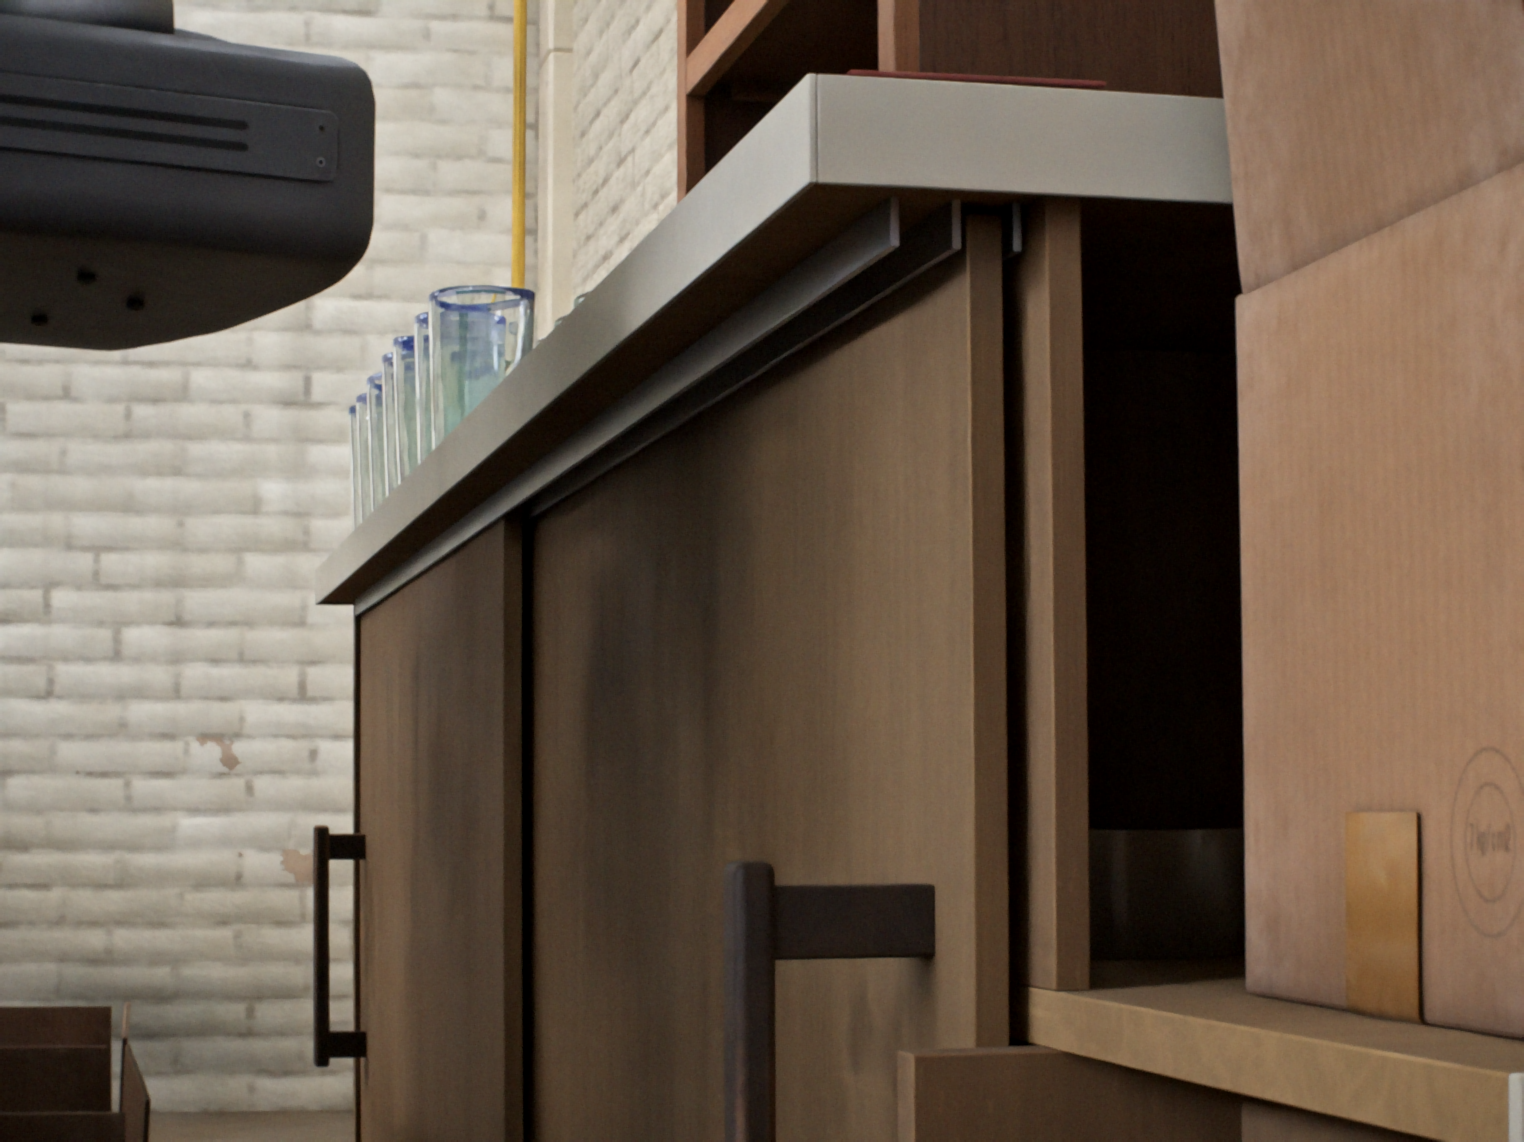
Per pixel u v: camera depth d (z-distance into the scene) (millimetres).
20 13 1084
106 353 6633
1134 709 1233
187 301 1183
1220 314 1156
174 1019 6554
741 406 1252
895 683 1010
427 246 6833
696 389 1318
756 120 2842
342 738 6700
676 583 1384
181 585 6639
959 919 933
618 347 1209
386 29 6843
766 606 1202
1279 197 845
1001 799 924
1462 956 720
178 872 6582
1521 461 692
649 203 5816
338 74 1091
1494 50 701
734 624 1260
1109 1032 853
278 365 6729
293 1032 6618
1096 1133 902
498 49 6908
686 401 1339
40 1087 2051
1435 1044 687
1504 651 700
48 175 1024
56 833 6526
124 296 1169
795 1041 1143
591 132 6503
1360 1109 683
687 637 1357
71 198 1030
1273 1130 888
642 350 1243
